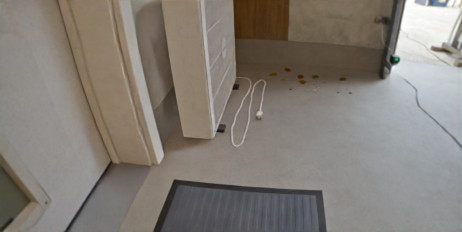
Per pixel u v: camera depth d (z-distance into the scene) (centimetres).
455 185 65.2
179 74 76.8
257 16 132.1
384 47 127.1
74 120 62.9
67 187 60.1
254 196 69.7
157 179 76.6
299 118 100.7
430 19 300.6
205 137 89.8
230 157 84.0
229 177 76.6
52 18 50.4
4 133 41.2
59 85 56.0
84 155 67.7
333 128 94.3
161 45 81.8
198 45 70.3
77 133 64.4
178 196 70.5
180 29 68.3
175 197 70.2
